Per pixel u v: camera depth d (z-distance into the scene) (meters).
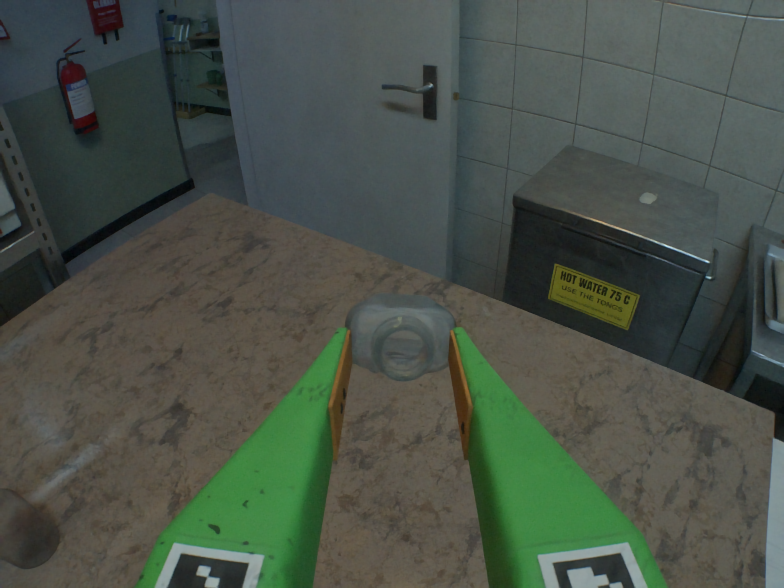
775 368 0.712
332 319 0.796
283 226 1.036
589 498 0.085
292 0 1.293
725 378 1.378
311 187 1.711
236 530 0.078
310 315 0.806
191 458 0.585
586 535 0.075
